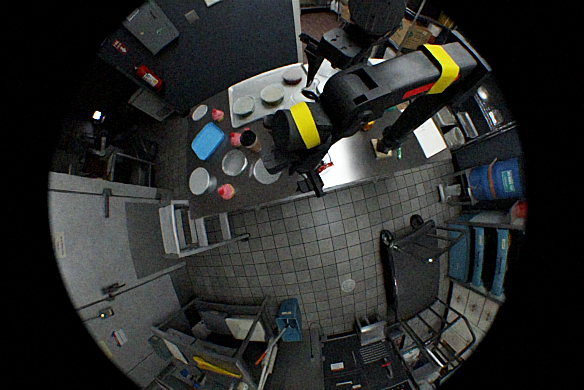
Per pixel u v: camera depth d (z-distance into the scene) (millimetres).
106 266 495
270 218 1404
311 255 1315
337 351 888
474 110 523
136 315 580
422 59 70
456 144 824
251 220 1432
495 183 400
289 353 897
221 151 566
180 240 965
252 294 1365
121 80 1589
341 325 1179
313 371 639
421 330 936
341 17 1407
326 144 178
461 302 634
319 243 1314
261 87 565
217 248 1469
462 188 990
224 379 446
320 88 524
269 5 563
